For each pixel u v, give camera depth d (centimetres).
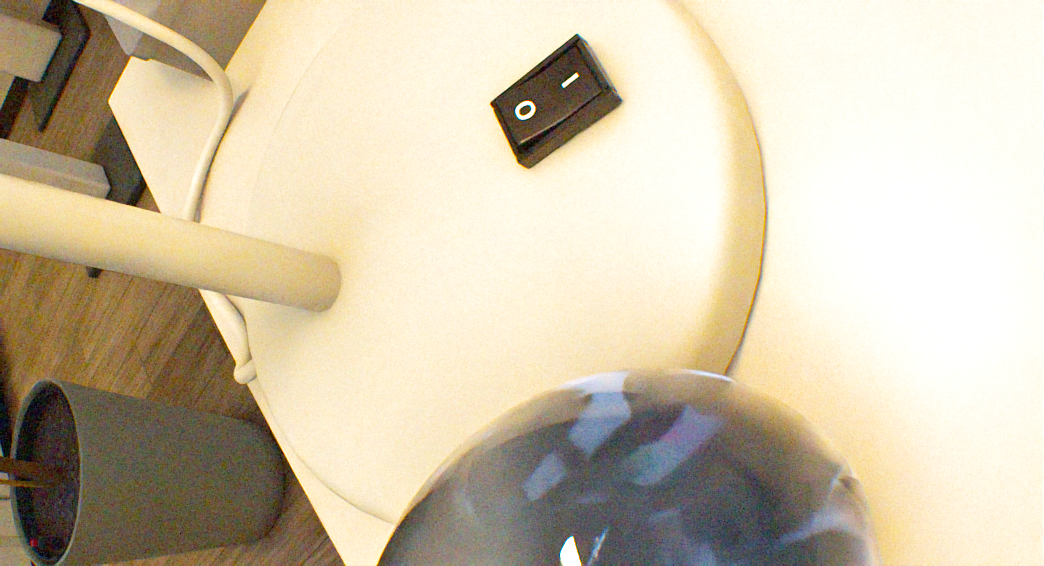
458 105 16.8
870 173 11.3
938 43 10.1
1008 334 8.6
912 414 10.0
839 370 11.3
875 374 10.7
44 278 236.3
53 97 258.1
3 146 184.7
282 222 21.0
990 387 8.8
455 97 16.9
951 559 8.6
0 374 256.0
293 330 19.9
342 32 20.8
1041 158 8.3
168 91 31.9
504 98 15.1
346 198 19.0
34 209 13.5
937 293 9.9
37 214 13.5
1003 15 8.9
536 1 15.7
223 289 16.9
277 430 22.6
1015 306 8.6
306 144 20.9
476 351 15.4
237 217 26.1
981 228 9.3
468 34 17.0
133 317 185.5
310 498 21.1
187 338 165.3
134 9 26.8
